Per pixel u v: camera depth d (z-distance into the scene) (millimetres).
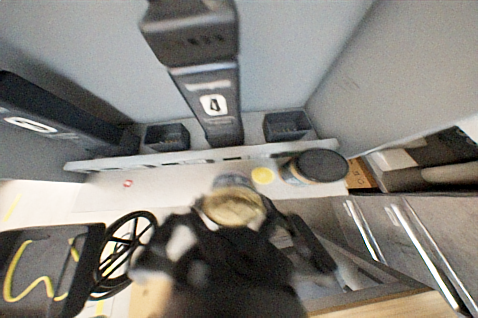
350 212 732
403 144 595
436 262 433
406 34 188
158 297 883
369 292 358
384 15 210
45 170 346
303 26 245
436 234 408
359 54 257
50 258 483
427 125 181
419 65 180
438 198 393
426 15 168
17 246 511
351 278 843
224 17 123
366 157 632
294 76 352
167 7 132
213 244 89
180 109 452
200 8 123
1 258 480
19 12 203
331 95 342
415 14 177
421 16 172
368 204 618
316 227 977
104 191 412
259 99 430
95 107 415
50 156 359
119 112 446
